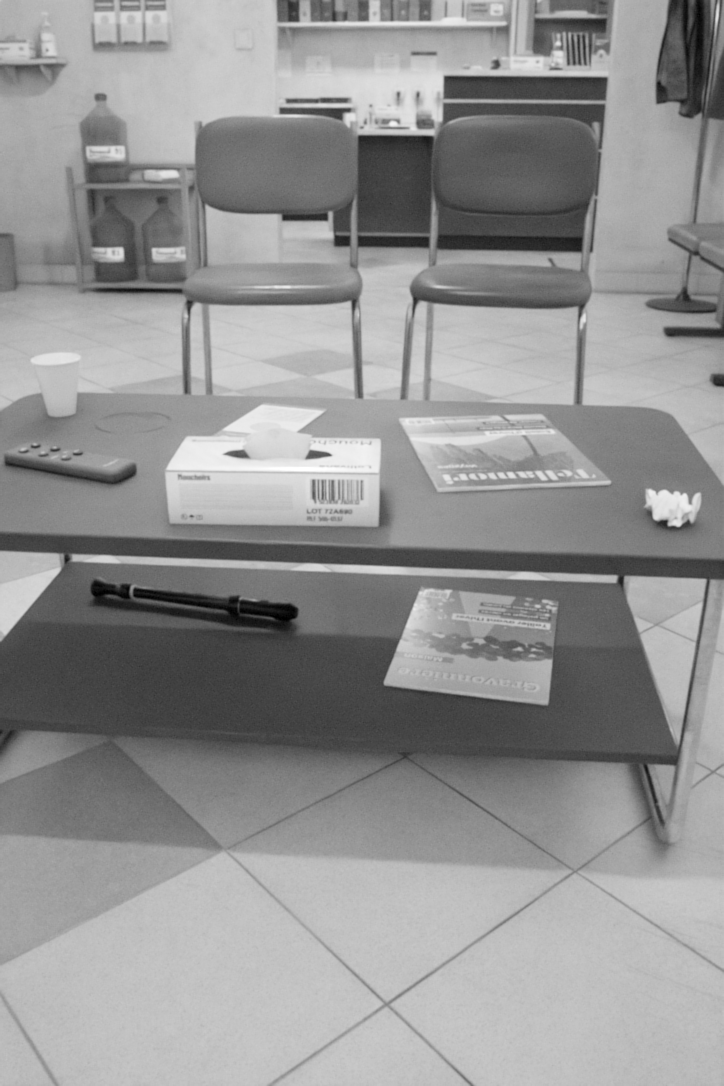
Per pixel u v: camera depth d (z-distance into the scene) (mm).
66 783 1314
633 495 1135
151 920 1091
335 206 2590
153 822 1243
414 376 3341
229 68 4667
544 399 3079
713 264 3239
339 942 1063
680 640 1675
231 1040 947
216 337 3917
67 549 1036
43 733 1420
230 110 4744
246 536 1024
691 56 4093
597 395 3126
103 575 1569
